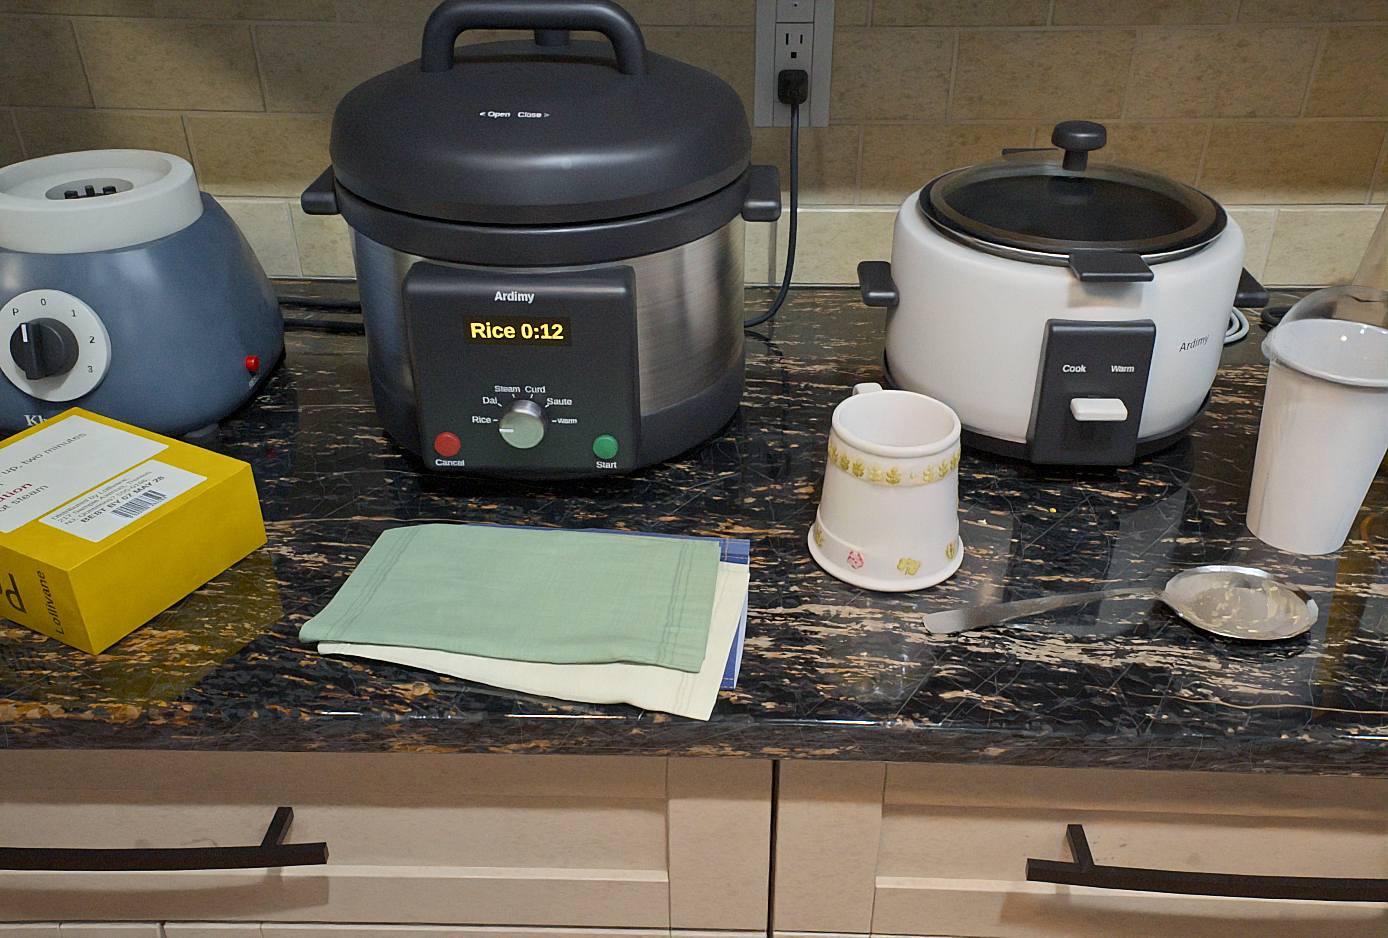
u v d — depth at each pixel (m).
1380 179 1.135
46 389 0.881
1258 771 0.667
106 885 0.781
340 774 0.727
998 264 0.829
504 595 0.741
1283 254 1.174
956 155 1.134
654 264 0.801
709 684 0.678
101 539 0.709
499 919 0.788
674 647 0.694
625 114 0.781
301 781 0.731
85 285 0.870
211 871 0.776
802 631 0.731
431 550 0.783
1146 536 0.819
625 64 0.824
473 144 0.752
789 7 1.068
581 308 0.768
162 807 0.756
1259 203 1.149
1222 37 1.076
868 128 1.124
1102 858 0.753
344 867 0.777
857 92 1.108
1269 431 0.782
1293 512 0.787
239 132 1.147
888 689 0.686
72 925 0.803
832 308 1.156
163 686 0.692
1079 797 0.717
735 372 0.920
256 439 0.937
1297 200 1.147
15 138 1.159
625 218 0.776
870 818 0.732
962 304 0.849
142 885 0.781
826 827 0.737
